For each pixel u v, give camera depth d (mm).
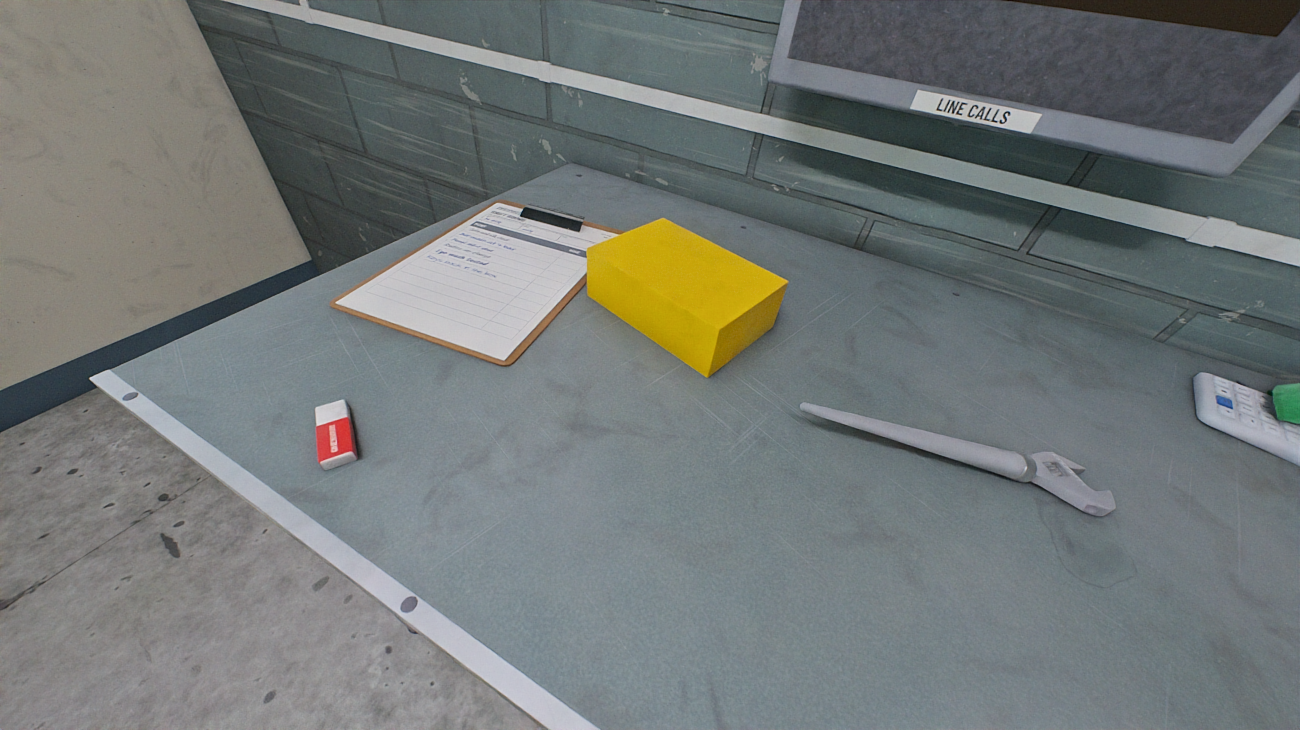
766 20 590
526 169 922
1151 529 372
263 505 313
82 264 1136
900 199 636
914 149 594
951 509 367
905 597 311
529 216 658
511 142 901
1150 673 290
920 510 363
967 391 478
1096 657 294
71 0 976
